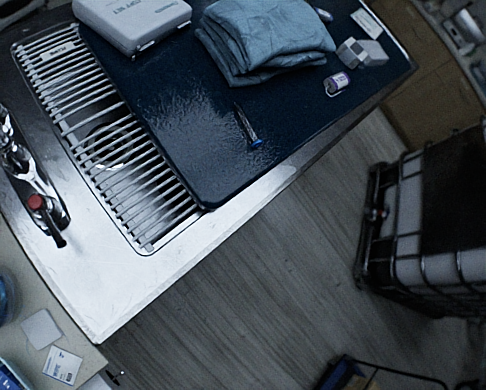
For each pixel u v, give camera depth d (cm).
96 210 39.1
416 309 189.0
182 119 45.5
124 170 56.9
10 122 35.0
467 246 102.2
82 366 32.5
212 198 44.0
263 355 134.5
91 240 37.8
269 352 136.2
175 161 43.2
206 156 45.5
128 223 41.3
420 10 151.8
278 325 142.2
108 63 42.5
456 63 157.7
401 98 211.1
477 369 219.5
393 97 218.0
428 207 133.9
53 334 31.7
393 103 219.8
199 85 48.6
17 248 32.9
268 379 131.8
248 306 138.6
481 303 129.2
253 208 49.7
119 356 108.4
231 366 126.7
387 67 81.0
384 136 225.3
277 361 136.5
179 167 43.2
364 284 161.9
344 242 174.8
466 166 118.1
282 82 57.3
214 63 51.4
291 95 57.3
